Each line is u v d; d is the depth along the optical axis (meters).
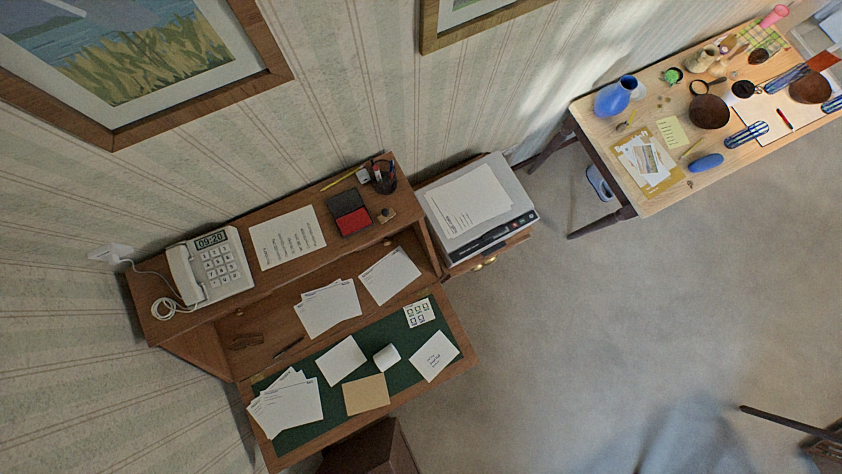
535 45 0.954
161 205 0.823
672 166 1.424
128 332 0.959
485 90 1.058
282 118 0.742
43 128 0.514
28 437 0.637
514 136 1.607
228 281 0.953
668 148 1.446
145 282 0.983
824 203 2.212
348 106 0.811
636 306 2.038
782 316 2.043
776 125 1.478
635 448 1.866
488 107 1.181
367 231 1.031
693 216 2.172
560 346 1.977
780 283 2.088
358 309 1.268
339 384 1.211
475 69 0.922
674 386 1.942
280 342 1.238
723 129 1.472
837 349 2.007
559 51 1.051
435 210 1.322
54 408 0.699
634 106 1.488
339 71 0.693
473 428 1.870
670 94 1.505
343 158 1.031
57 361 0.746
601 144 1.443
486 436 1.863
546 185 2.198
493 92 1.095
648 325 2.014
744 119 1.482
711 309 2.043
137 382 0.912
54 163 0.579
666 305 2.043
